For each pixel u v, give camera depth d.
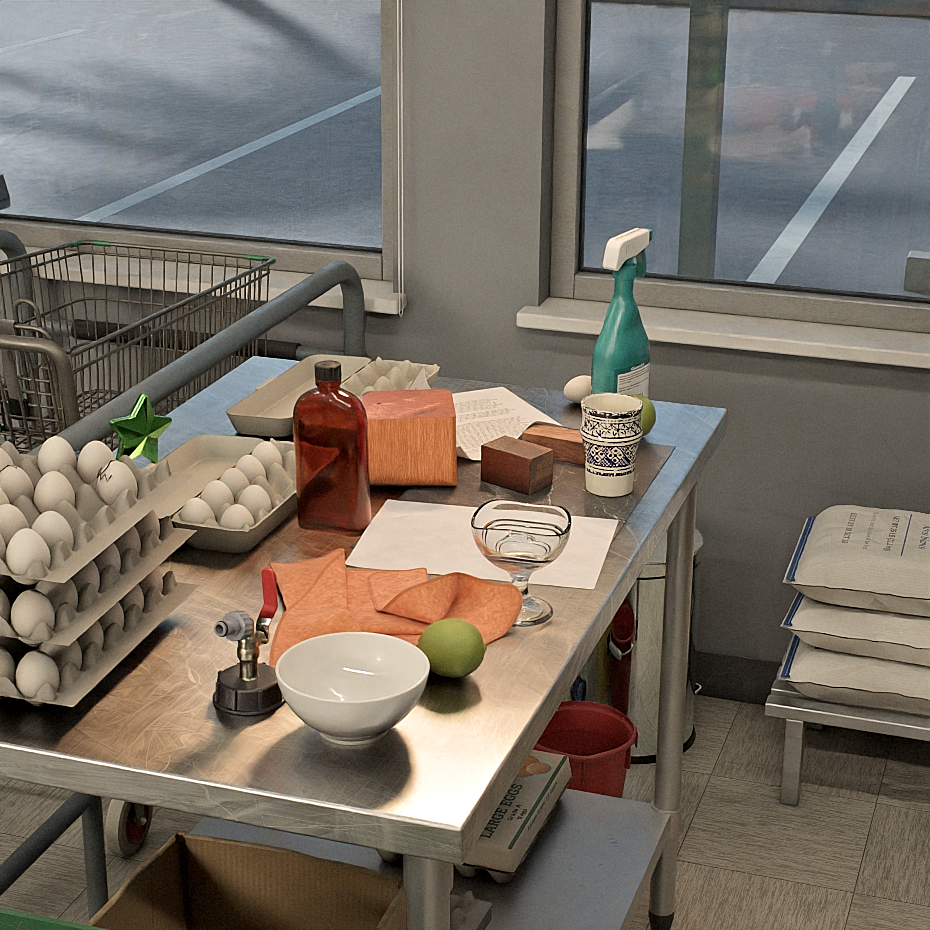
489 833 2.755
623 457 2.407
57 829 2.762
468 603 2.112
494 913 2.687
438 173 3.636
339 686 1.890
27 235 4.060
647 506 2.405
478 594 2.112
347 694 1.887
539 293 3.660
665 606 2.837
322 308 3.812
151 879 2.263
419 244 3.698
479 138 3.586
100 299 3.841
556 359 3.686
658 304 3.659
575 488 2.457
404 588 2.147
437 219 3.669
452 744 1.826
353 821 1.718
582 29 3.537
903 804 3.435
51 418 2.984
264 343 3.770
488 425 2.681
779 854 3.276
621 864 2.808
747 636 3.753
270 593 1.903
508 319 3.691
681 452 2.591
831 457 3.574
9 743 1.821
